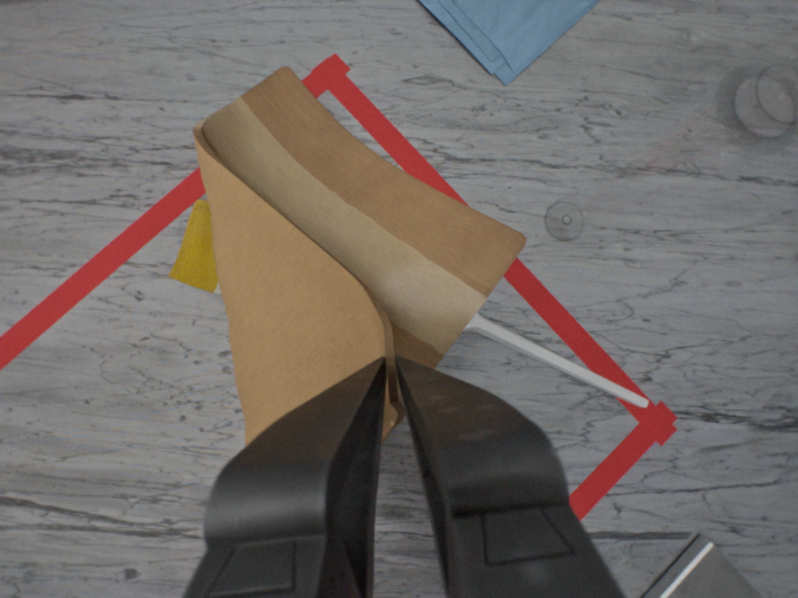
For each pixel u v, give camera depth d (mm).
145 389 191
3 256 193
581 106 215
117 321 193
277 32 210
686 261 211
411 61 212
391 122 209
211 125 148
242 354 150
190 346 194
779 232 216
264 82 176
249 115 171
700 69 221
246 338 147
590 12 221
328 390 80
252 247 135
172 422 190
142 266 196
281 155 185
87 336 192
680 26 223
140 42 205
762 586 199
